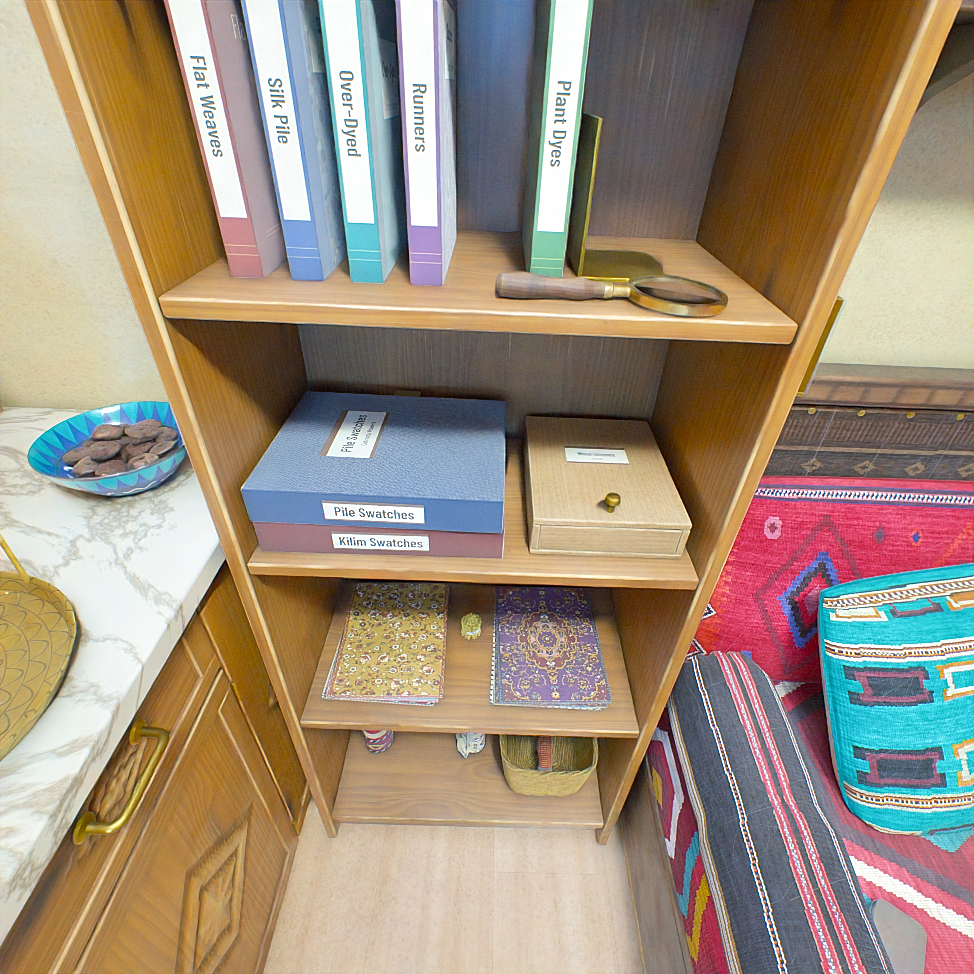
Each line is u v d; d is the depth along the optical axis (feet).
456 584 3.765
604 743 3.759
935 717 2.493
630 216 2.353
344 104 1.435
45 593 1.894
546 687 3.053
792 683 3.298
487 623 3.504
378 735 3.863
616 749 3.434
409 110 1.442
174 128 1.596
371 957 3.325
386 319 1.569
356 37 1.352
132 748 1.827
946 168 2.271
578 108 1.435
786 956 1.871
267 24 1.339
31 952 1.443
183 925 2.220
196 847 2.288
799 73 1.623
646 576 2.223
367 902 3.546
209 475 1.901
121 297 2.636
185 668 2.149
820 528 2.891
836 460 2.989
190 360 1.728
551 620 3.438
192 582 2.021
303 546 2.228
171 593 1.968
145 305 1.538
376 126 1.534
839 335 2.713
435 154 1.502
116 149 1.357
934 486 2.945
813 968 1.823
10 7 1.992
